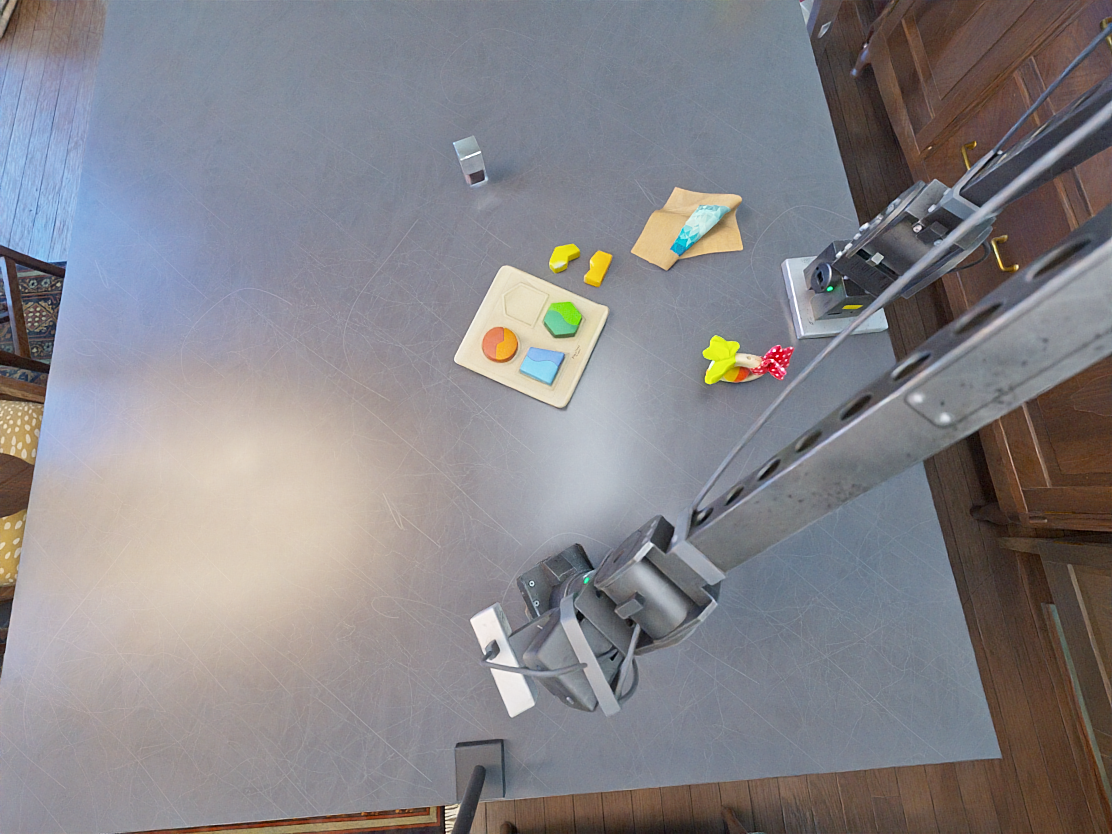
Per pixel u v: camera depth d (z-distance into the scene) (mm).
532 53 687
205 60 704
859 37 1534
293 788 486
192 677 513
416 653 511
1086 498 915
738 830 976
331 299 609
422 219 631
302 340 597
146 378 593
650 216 621
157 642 522
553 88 672
